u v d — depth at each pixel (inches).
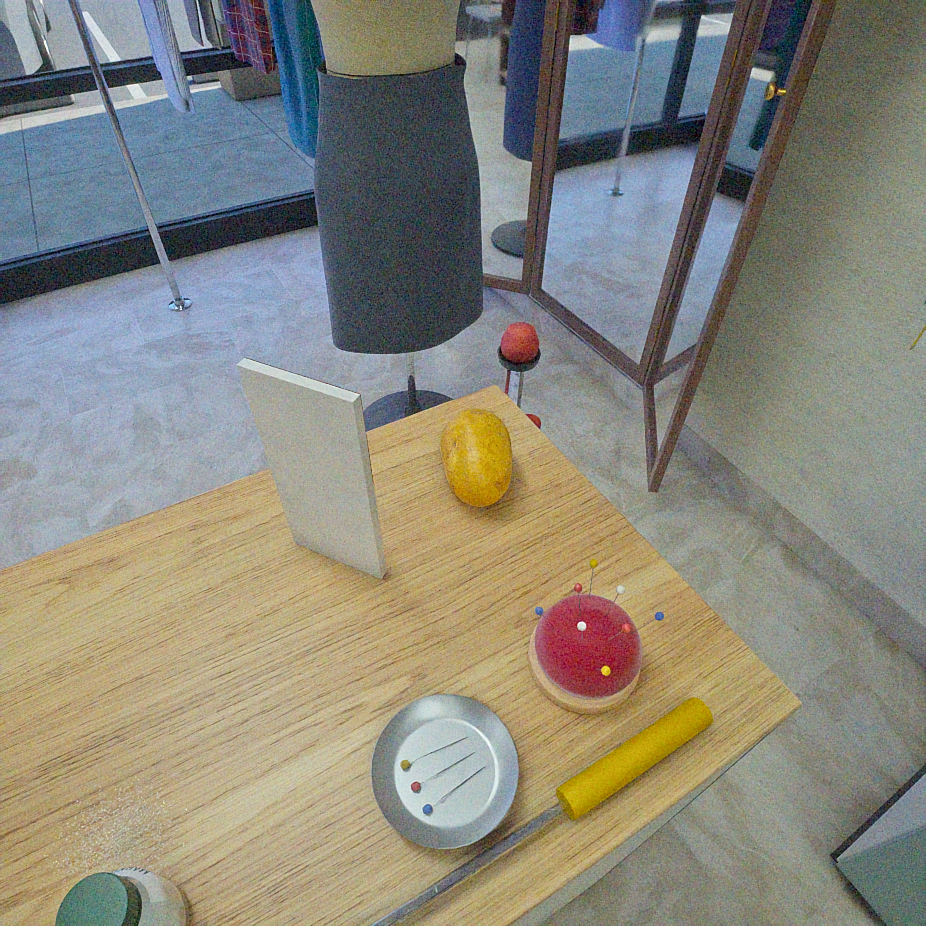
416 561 21.79
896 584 54.73
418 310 56.74
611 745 17.41
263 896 14.75
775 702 18.28
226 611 20.30
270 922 14.37
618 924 41.48
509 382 35.85
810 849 44.62
